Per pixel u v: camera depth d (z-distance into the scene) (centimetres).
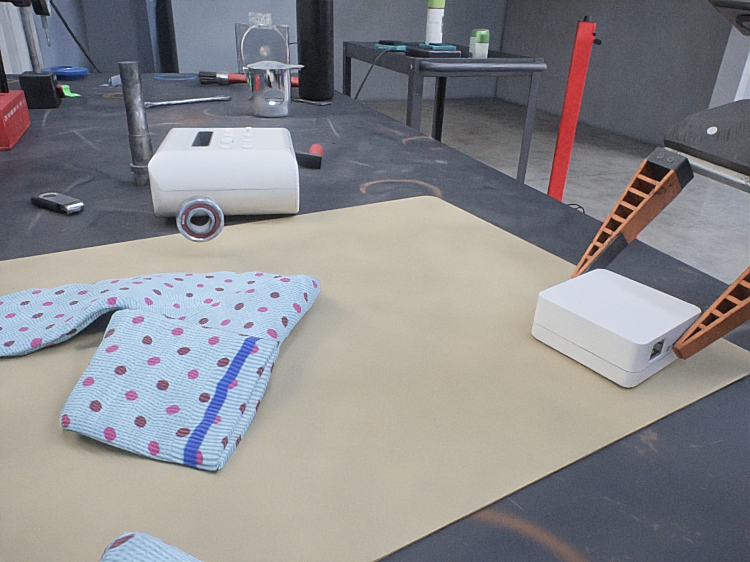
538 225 53.9
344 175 66.8
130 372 27.2
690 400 30.1
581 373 32.0
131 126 57.6
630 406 29.5
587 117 561.4
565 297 33.7
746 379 32.4
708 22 429.0
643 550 21.8
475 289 40.9
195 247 45.9
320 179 65.0
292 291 34.0
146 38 216.3
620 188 368.4
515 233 51.8
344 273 42.5
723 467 26.0
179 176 48.0
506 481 24.5
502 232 51.4
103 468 24.3
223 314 32.5
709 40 430.2
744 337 36.6
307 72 111.6
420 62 166.3
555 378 31.5
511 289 41.2
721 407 30.0
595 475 25.3
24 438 25.8
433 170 70.3
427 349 33.6
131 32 213.6
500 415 28.5
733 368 33.0
